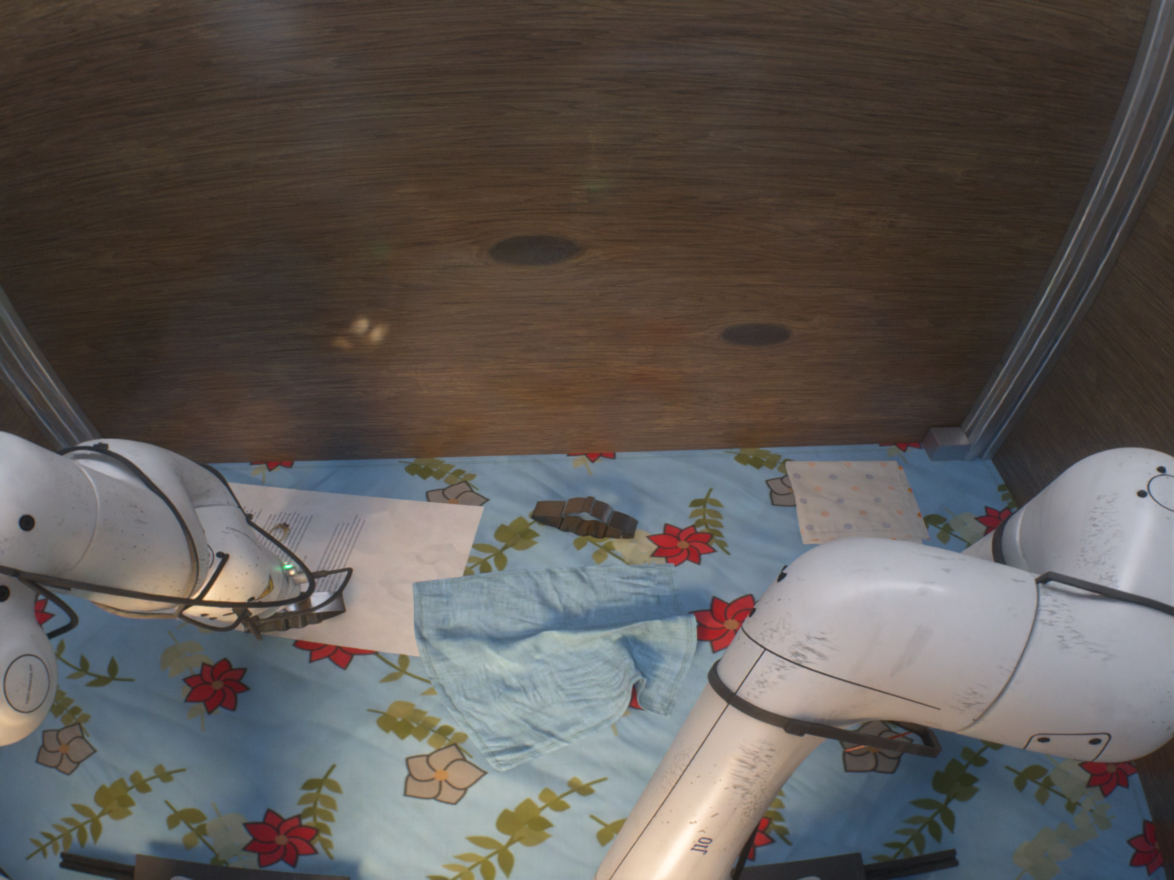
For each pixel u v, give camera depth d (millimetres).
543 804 546
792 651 240
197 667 627
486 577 718
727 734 241
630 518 757
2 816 473
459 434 813
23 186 496
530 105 500
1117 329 609
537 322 684
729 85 492
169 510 369
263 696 610
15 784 503
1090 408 661
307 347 689
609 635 666
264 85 462
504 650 639
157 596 280
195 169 514
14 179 489
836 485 816
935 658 227
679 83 490
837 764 572
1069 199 579
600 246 615
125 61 423
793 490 810
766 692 239
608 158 543
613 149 537
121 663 621
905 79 486
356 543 749
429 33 443
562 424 809
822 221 602
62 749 541
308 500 791
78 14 379
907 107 507
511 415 792
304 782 548
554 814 539
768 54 470
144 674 615
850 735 237
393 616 683
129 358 678
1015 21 434
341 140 510
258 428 783
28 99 430
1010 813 522
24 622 245
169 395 728
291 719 594
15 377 642
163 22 402
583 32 452
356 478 818
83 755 540
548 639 651
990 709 224
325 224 574
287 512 777
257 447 810
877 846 510
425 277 631
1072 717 213
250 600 461
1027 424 775
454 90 484
